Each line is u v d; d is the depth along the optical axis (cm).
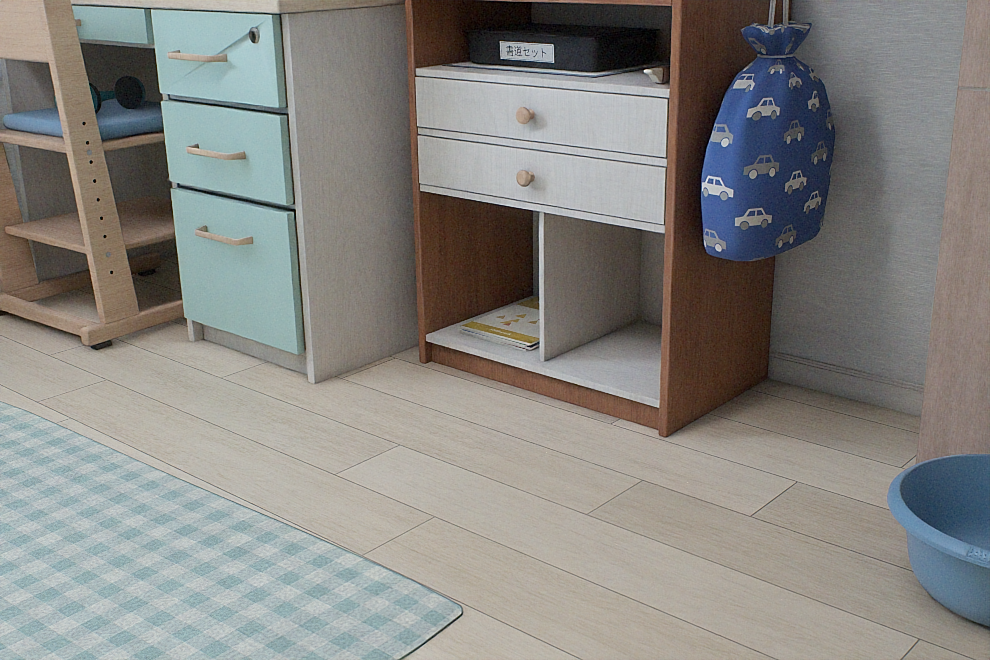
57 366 240.0
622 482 184.8
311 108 213.1
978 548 137.2
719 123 180.7
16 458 196.5
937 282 166.9
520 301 255.2
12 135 255.3
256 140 216.9
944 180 194.2
